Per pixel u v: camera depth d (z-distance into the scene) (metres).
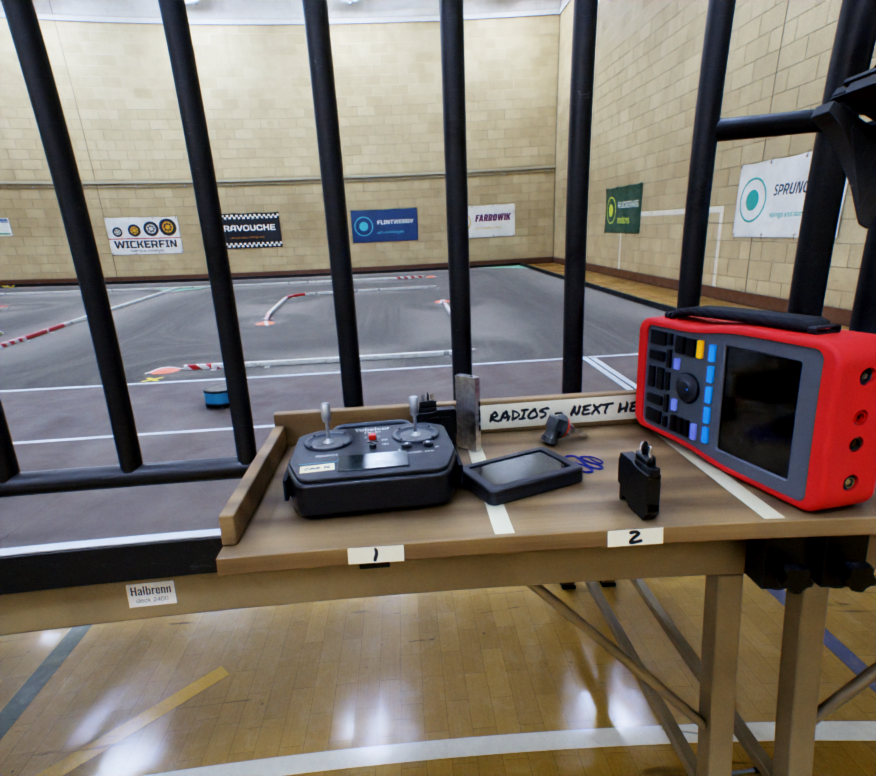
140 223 15.681
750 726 1.491
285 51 14.794
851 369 0.500
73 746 1.543
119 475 0.806
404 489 0.568
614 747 1.439
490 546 0.527
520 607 1.936
